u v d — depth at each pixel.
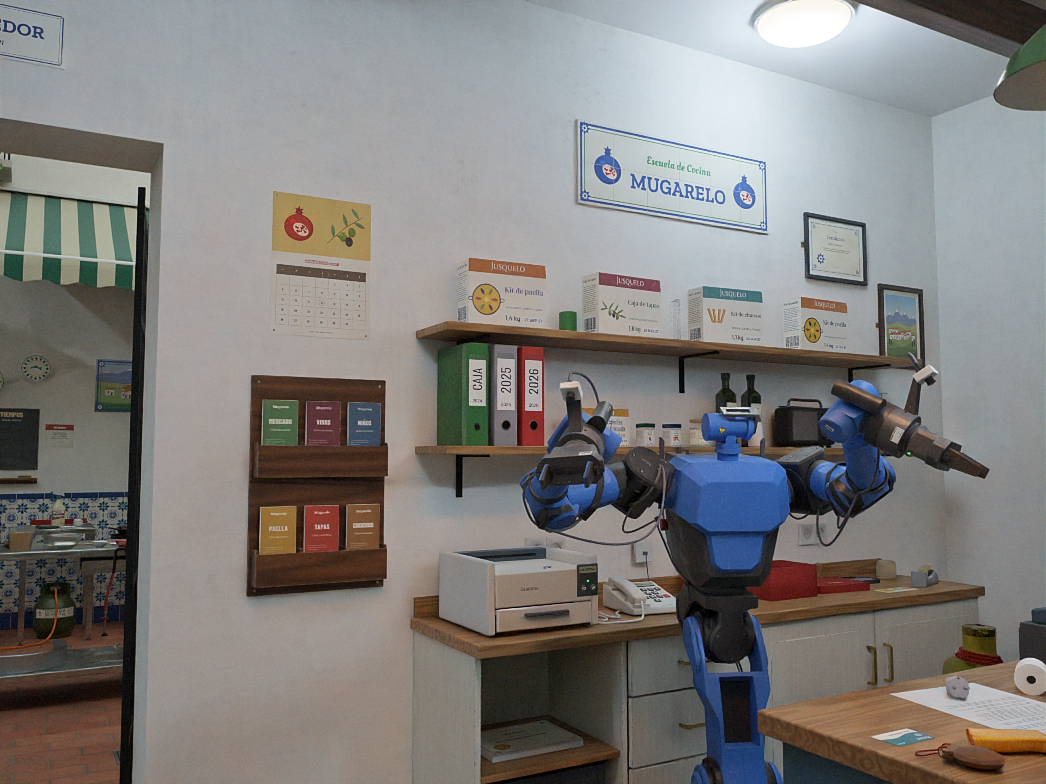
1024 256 3.681
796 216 3.618
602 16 3.151
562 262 3.049
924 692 1.647
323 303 2.627
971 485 3.853
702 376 3.321
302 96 2.638
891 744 1.354
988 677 1.760
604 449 1.699
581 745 2.575
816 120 3.713
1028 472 3.634
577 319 3.064
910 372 3.902
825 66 3.554
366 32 2.751
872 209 3.849
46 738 4.341
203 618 2.409
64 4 2.337
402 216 2.771
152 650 2.342
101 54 2.374
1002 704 1.566
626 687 2.551
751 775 2.001
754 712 2.058
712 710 2.050
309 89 2.650
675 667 2.616
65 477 7.315
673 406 3.244
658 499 2.130
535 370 2.697
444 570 2.633
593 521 3.043
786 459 2.167
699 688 2.087
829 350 3.410
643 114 3.264
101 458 7.456
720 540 2.059
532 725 2.710
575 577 2.523
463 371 2.600
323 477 2.583
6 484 7.106
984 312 3.829
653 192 3.253
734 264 3.435
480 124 2.927
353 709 2.594
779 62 3.519
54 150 2.493
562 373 3.020
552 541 2.943
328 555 2.521
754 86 3.550
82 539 7.338
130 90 2.404
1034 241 3.646
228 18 2.546
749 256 3.476
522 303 2.755
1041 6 3.069
